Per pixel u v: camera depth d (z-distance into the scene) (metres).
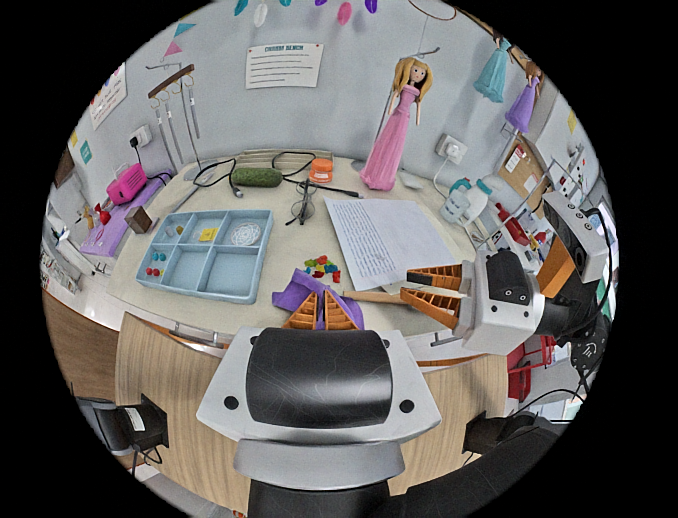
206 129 0.329
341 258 0.276
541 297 0.058
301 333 0.059
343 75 0.244
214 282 0.218
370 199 0.374
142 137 0.204
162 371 0.144
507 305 0.080
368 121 0.375
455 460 0.093
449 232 0.373
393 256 0.294
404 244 0.309
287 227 0.295
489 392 0.181
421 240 0.330
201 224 0.271
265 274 0.242
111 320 0.559
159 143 0.288
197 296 0.195
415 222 0.360
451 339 0.309
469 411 0.164
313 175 0.364
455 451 0.110
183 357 0.172
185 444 0.080
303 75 0.240
